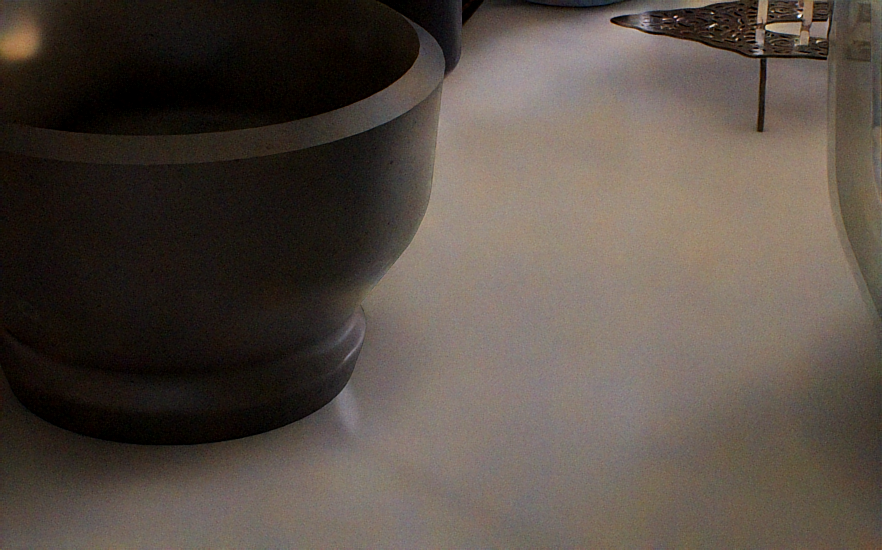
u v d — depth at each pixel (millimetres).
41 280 623
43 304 629
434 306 745
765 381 700
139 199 605
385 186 639
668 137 876
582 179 839
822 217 811
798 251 785
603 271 769
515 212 812
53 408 666
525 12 1005
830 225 804
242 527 623
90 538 617
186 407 654
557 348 719
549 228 800
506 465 654
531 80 930
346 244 635
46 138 607
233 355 648
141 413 654
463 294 753
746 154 862
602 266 773
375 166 632
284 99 730
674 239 793
